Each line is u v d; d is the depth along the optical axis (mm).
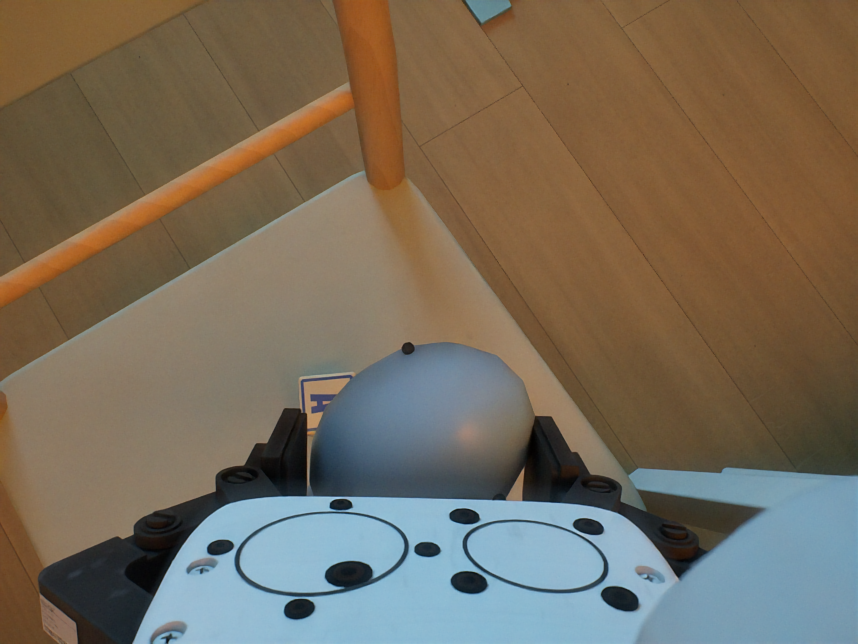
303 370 508
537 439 208
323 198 532
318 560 123
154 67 1028
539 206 1018
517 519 144
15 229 975
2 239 971
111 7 268
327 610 109
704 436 969
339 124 1026
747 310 1005
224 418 499
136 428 495
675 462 960
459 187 1017
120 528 482
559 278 1000
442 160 1024
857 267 1025
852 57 1087
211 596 114
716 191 1036
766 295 1010
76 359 501
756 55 1080
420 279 524
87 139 1003
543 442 203
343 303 518
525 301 991
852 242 1031
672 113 1055
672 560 163
